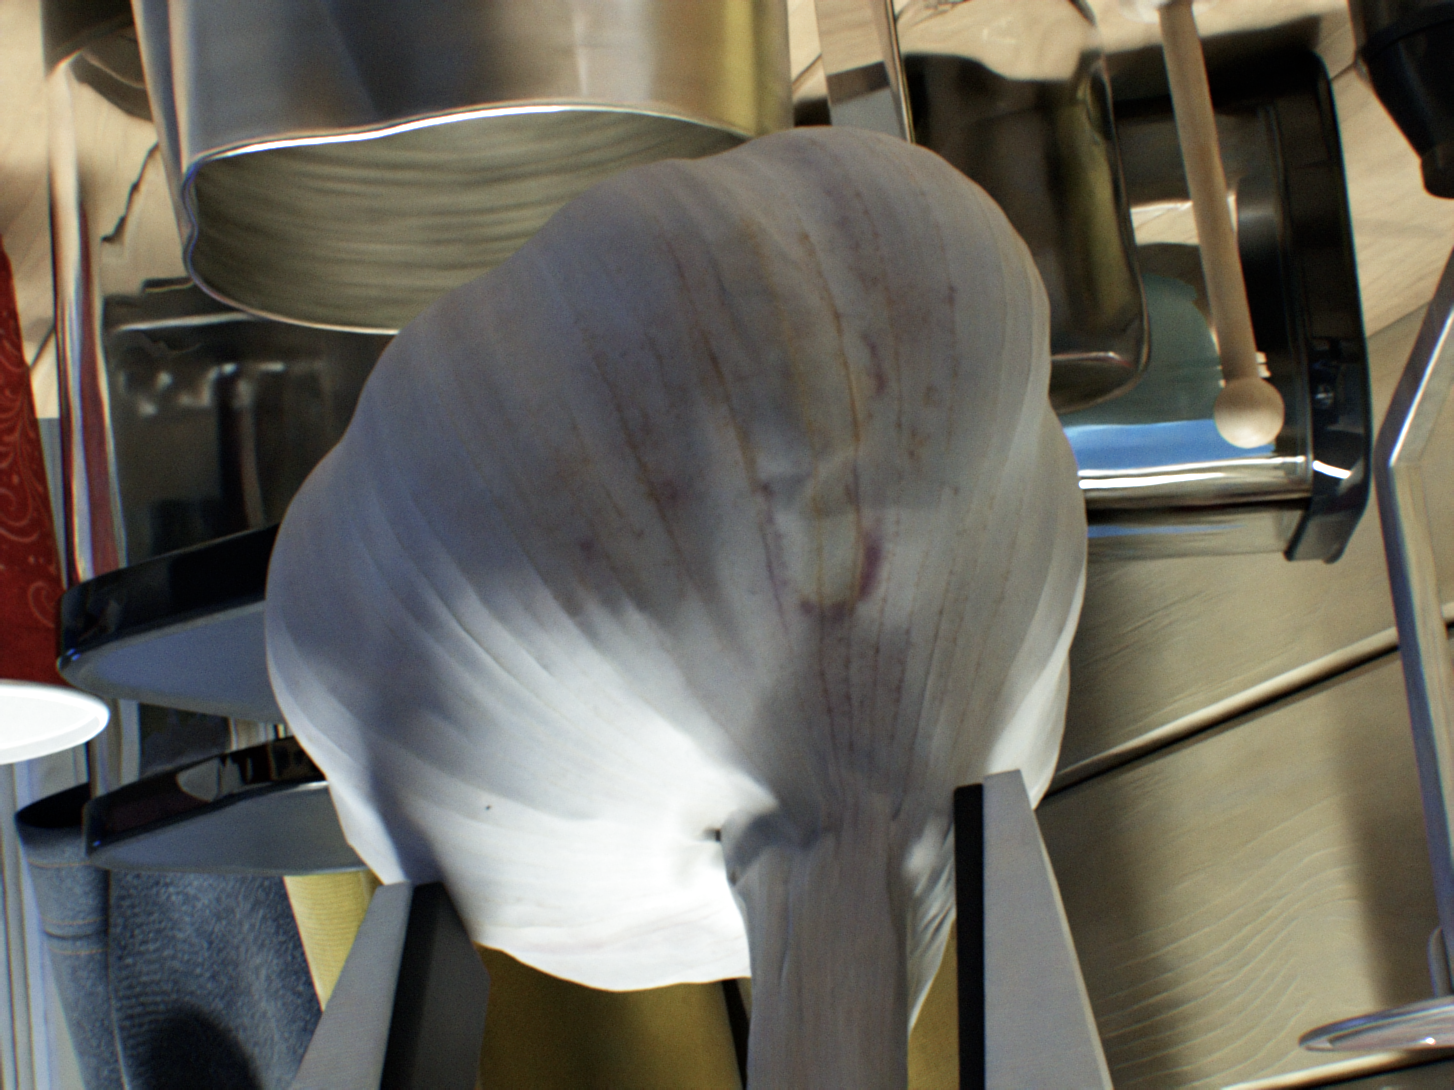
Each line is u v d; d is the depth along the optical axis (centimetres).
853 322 18.1
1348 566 89.9
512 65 34.7
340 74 34.9
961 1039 17.1
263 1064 122.1
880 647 18.3
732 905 19.3
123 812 68.4
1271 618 93.5
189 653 52.1
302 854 73.7
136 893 123.1
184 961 123.4
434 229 42.3
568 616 17.7
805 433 17.7
